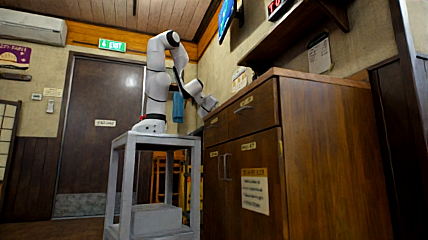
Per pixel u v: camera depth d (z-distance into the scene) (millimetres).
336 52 1164
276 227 740
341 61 1132
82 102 3100
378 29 970
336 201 796
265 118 847
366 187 855
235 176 1045
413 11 928
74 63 3163
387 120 909
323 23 1260
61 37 2961
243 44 2181
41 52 2999
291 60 1494
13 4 2924
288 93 819
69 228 2274
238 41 2293
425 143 780
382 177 892
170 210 1244
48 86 2948
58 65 3036
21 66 2887
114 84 3286
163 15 3148
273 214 760
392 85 901
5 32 2803
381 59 949
